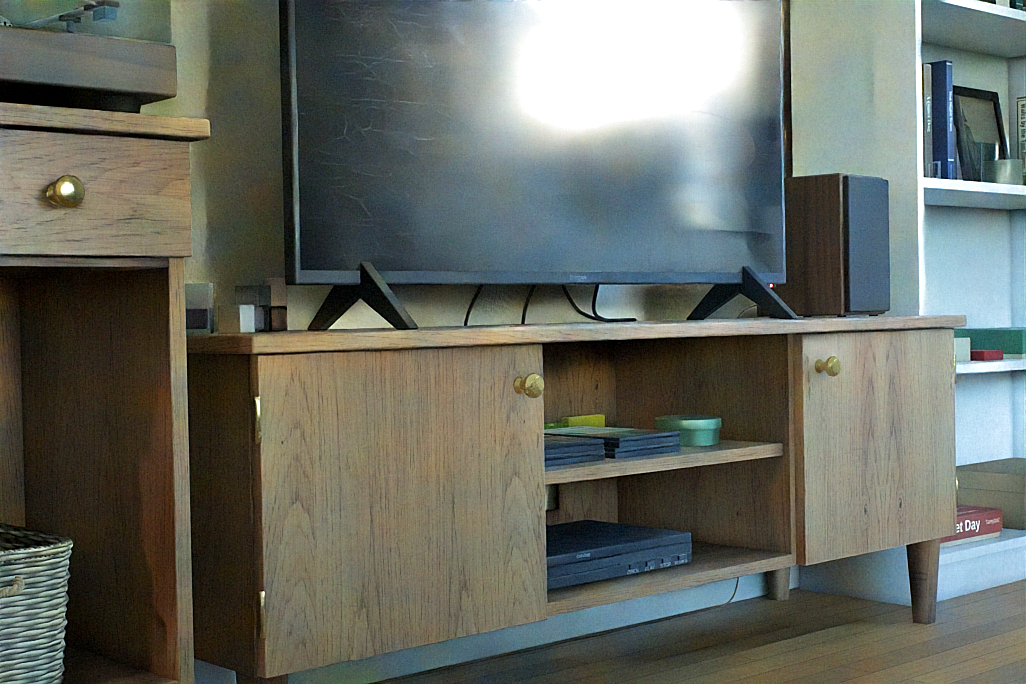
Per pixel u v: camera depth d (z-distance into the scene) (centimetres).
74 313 167.5
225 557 164.5
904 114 264.4
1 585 143.9
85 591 167.3
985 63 327.5
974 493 302.7
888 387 236.8
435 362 174.9
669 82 226.4
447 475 176.1
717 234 233.9
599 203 216.3
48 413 173.2
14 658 145.1
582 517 244.3
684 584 207.1
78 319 166.8
